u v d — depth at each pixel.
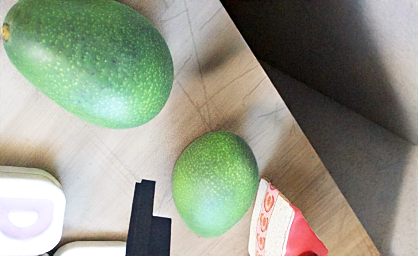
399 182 0.645
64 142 0.313
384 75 0.564
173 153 0.356
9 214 0.310
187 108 0.336
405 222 0.614
